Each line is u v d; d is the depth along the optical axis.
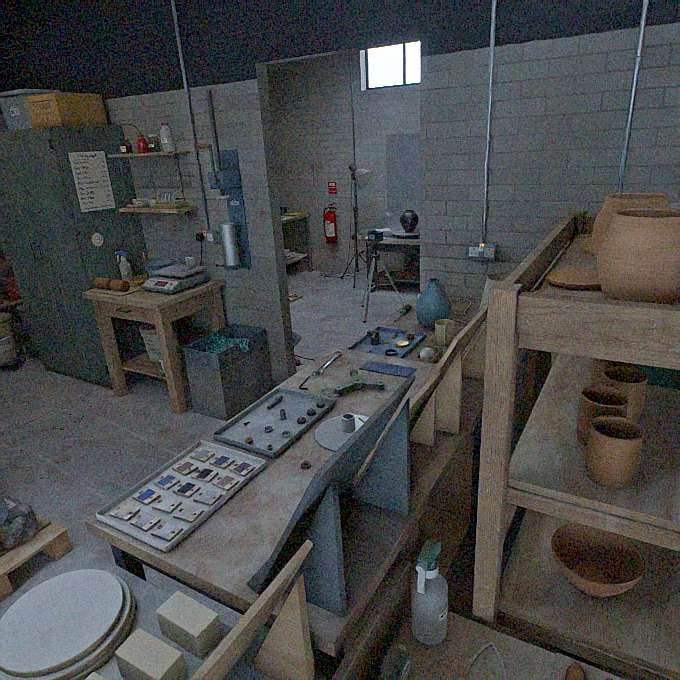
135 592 1.116
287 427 1.558
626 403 1.017
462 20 2.340
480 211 2.597
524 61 2.275
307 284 6.414
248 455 1.402
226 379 3.301
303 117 6.312
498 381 0.873
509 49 2.288
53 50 3.706
